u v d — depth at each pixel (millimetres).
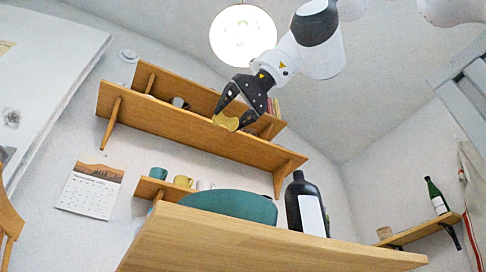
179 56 1883
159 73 1363
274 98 1813
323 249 388
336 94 1743
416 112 1584
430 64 1398
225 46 1190
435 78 172
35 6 1438
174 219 298
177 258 427
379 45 1462
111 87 1093
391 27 1380
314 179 1810
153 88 1441
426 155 1436
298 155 1474
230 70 1956
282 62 573
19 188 862
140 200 1092
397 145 1645
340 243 412
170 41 1858
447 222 1139
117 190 1056
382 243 1344
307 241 379
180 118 1242
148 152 1258
